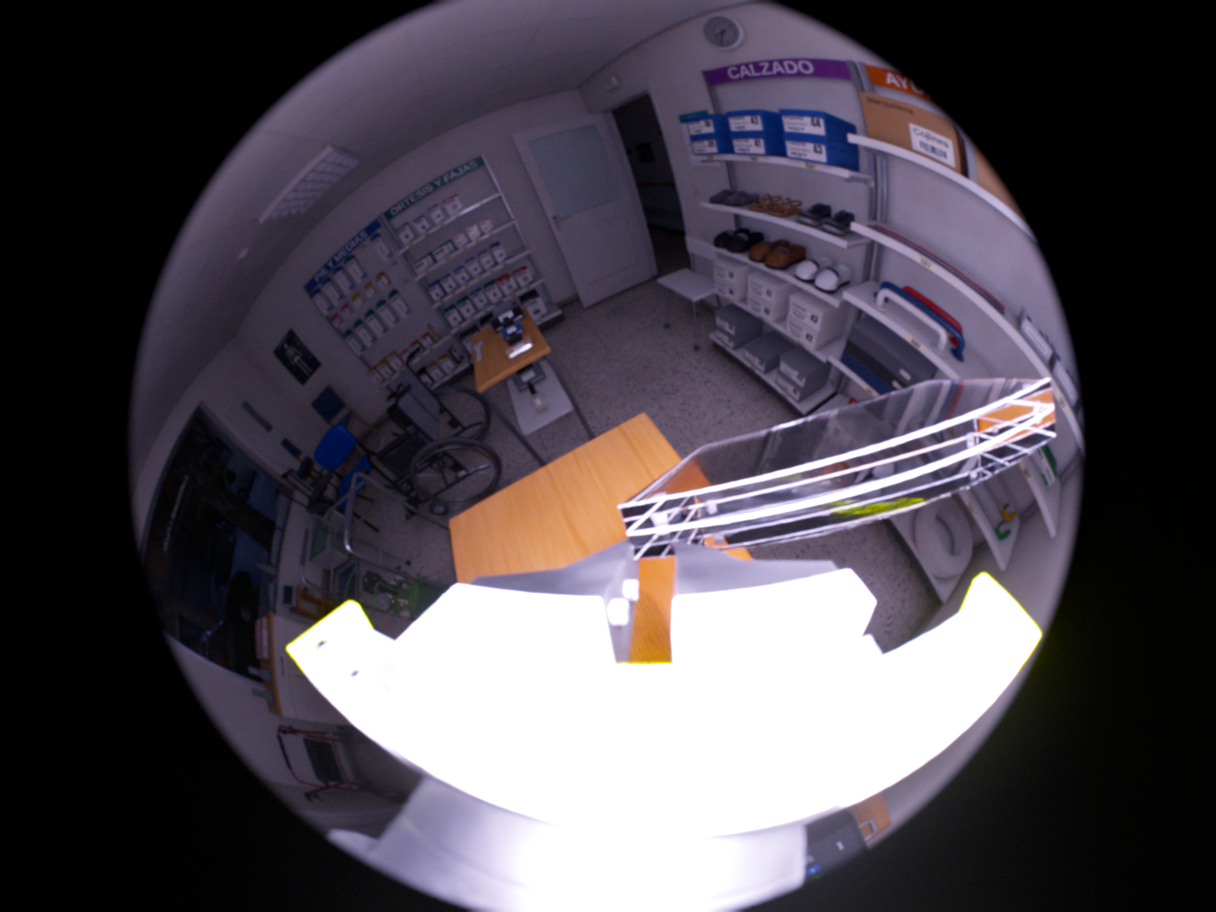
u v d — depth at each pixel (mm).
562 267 2849
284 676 673
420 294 2374
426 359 2893
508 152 1705
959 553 603
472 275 2302
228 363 1150
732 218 1427
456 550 626
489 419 2143
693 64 537
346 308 1938
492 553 597
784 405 1632
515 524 623
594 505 596
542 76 877
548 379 1889
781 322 1348
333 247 1531
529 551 577
